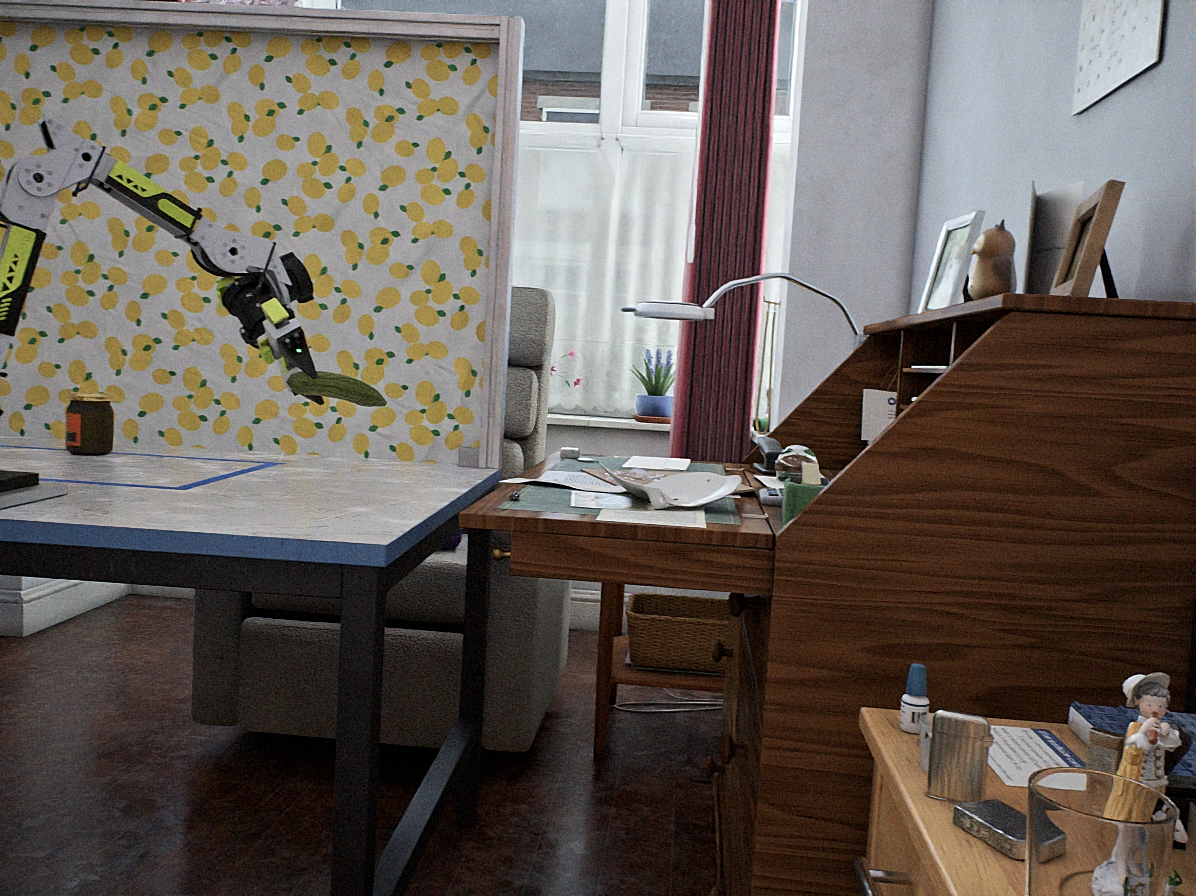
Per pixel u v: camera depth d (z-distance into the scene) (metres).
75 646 3.071
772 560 1.182
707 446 3.422
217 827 1.987
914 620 1.154
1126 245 1.427
